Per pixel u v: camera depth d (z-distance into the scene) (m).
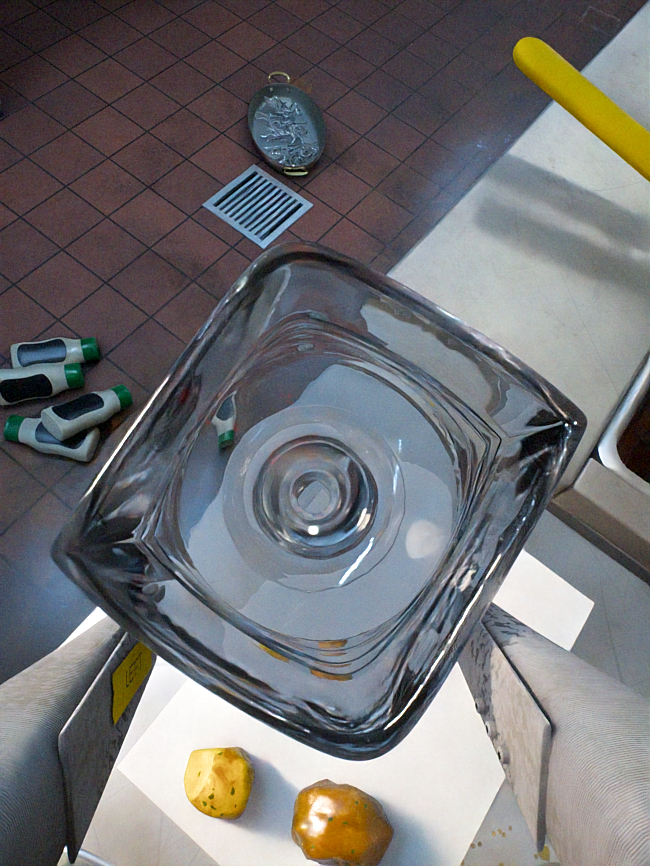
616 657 0.358
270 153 1.724
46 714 0.084
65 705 0.087
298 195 1.684
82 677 0.094
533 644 0.102
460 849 0.305
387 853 0.300
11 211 1.533
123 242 1.539
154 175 1.648
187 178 1.659
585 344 0.455
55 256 1.494
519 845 0.310
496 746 0.102
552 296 0.471
